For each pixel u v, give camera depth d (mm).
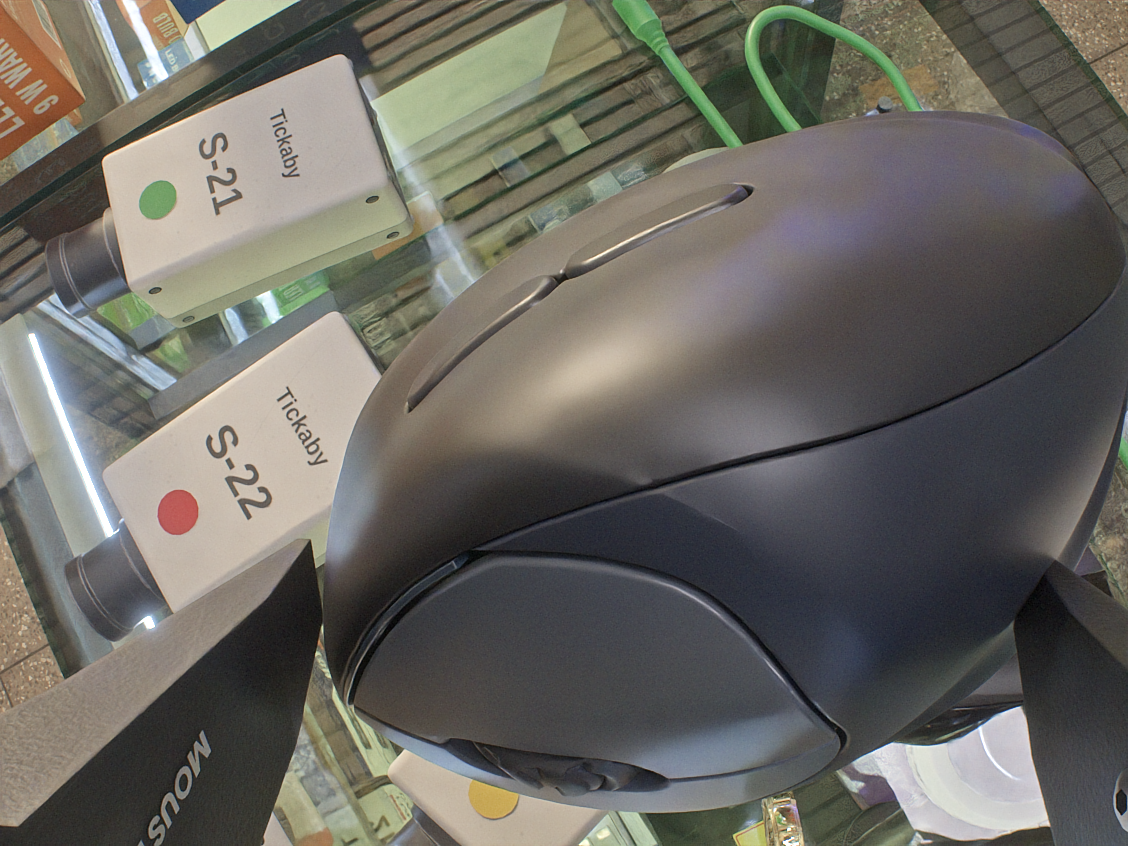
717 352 85
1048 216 100
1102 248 105
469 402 93
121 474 410
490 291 119
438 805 377
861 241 93
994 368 90
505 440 87
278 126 434
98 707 91
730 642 86
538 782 109
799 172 108
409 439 99
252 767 111
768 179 109
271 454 407
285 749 118
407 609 125
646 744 98
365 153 428
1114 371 106
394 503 95
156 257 427
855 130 117
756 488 82
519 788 120
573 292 103
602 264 107
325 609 117
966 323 90
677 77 474
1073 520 112
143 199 433
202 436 411
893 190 99
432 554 92
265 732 113
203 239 427
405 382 120
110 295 453
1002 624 111
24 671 1425
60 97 491
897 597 85
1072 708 105
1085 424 101
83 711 90
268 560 121
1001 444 90
